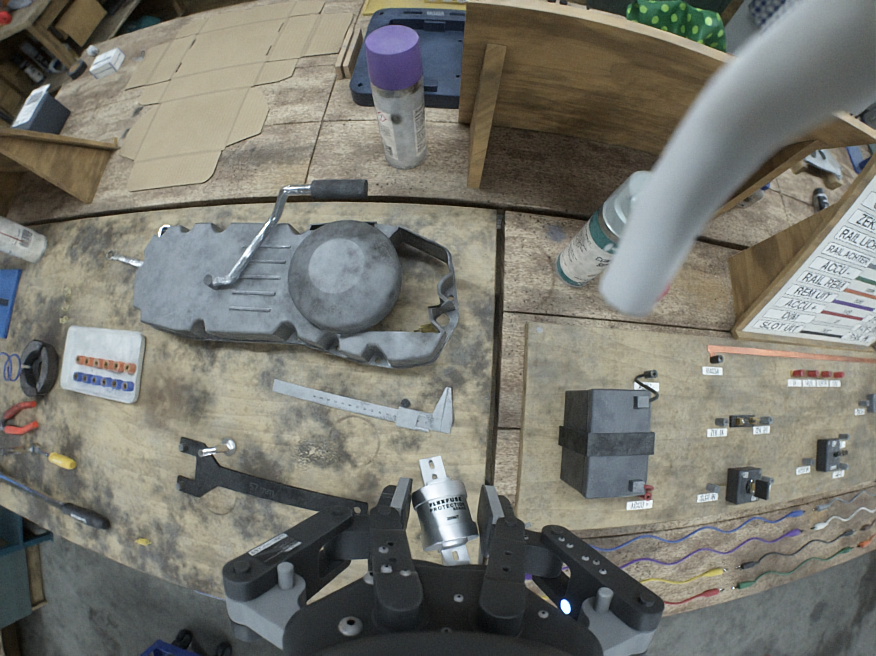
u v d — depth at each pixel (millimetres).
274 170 472
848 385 424
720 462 400
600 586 90
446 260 422
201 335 392
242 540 384
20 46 850
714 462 400
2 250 364
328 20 534
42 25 727
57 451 386
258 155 477
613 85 282
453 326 415
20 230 385
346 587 83
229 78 505
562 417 407
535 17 191
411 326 438
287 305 373
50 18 748
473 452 415
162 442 401
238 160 475
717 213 438
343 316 339
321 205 463
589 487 312
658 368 420
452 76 504
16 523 923
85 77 524
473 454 414
